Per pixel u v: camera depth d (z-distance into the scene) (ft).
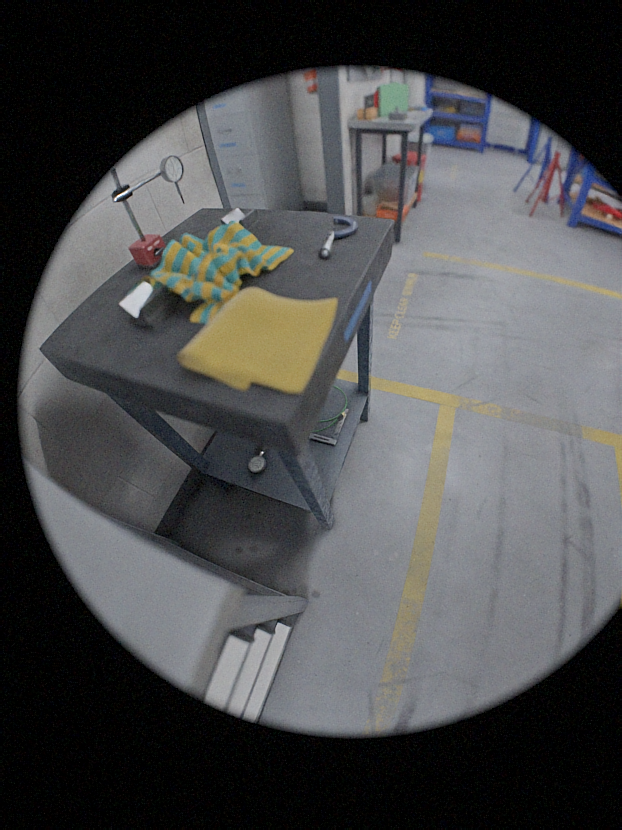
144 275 1.917
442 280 6.513
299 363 1.342
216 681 1.228
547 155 8.526
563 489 3.725
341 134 5.327
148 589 0.833
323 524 3.407
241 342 1.399
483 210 8.858
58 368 1.689
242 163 6.417
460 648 2.787
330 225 2.193
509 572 3.197
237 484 3.193
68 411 2.042
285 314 1.484
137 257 1.889
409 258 7.089
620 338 5.377
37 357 1.695
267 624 1.943
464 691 2.525
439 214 8.630
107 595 0.809
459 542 3.429
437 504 3.703
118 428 2.554
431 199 9.376
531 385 4.746
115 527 0.946
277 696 2.558
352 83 5.004
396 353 5.244
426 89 11.764
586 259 7.165
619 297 6.190
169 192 2.398
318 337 1.437
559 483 3.776
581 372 4.882
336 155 5.633
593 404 4.487
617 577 3.005
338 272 1.797
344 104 5.041
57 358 1.528
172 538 3.519
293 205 8.343
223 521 3.649
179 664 0.709
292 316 1.490
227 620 0.879
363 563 3.339
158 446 3.099
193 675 0.706
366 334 3.011
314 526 3.598
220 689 1.204
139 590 0.829
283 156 7.131
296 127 7.047
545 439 4.168
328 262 1.870
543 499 3.667
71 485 2.153
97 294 1.831
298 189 8.337
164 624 0.775
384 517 3.637
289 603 2.292
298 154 7.653
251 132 5.759
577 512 3.535
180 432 3.398
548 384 4.749
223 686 1.215
